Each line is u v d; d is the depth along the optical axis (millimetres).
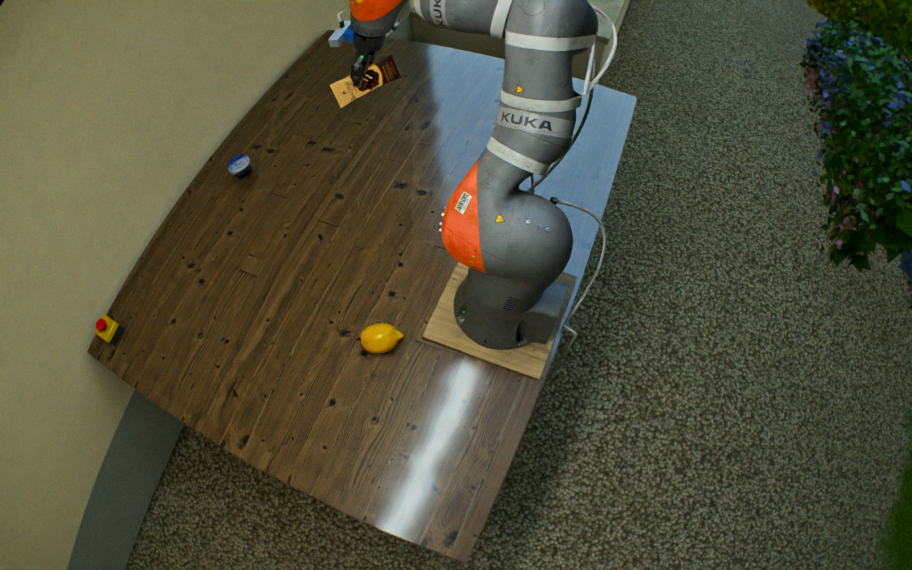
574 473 1843
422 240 1337
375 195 1406
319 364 1191
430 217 1369
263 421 1126
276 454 1091
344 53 1720
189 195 1437
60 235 1020
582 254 1313
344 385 1167
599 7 2452
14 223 838
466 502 1045
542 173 820
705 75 2881
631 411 1945
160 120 1245
